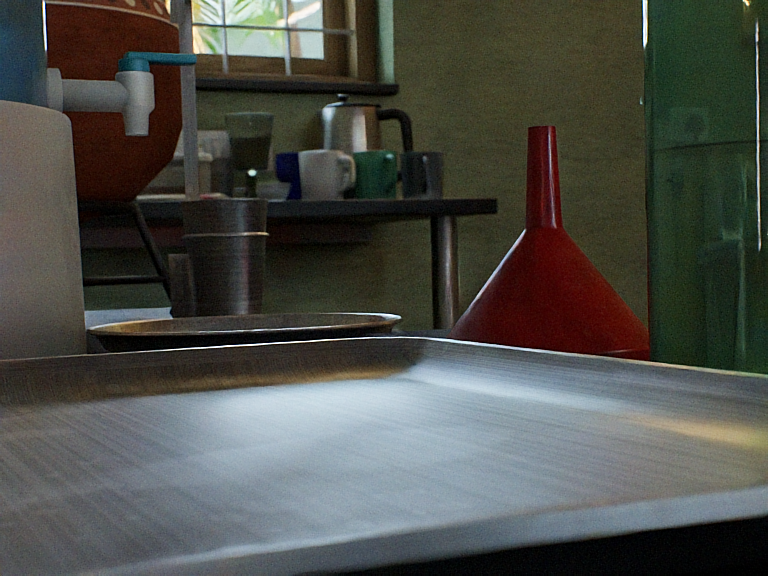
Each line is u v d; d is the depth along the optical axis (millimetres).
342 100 2623
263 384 515
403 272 2890
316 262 2803
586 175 3086
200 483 295
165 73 1161
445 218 2368
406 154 2447
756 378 352
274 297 2764
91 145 1119
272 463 320
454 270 2377
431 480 289
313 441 355
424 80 2904
